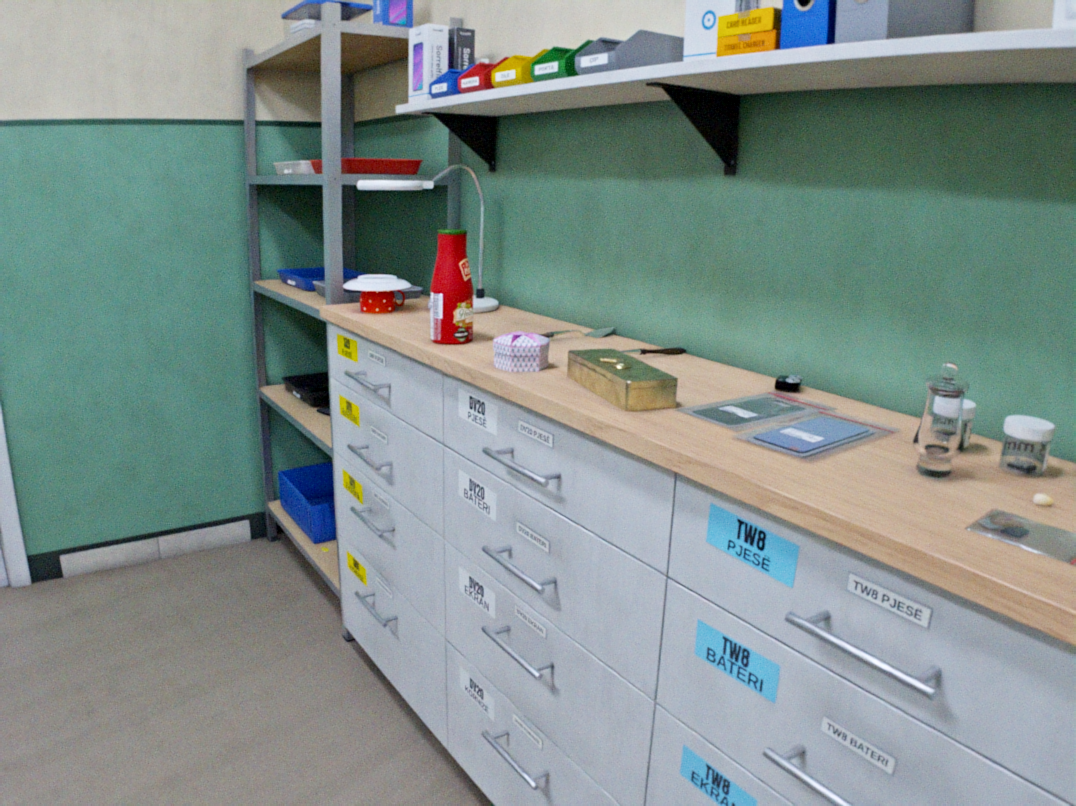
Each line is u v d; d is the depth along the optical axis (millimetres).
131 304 2392
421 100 1769
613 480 1064
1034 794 616
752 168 1272
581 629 1173
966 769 672
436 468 1512
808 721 828
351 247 2738
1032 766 617
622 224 1558
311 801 1593
